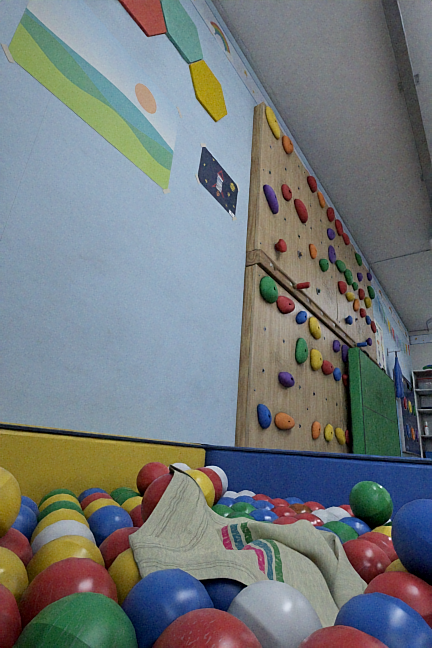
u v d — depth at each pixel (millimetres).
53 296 896
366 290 3589
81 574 261
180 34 1535
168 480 418
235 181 1784
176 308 1275
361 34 1968
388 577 304
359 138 2606
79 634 186
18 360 804
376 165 2829
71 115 1022
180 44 1523
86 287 980
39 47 965
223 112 1761
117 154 1148
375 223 3509
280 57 2118
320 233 2594
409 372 5639
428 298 4950
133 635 206
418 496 791
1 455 658
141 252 1173
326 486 911
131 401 1049
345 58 2094
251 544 380
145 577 267
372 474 859
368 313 3508
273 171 2031
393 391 3278
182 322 1290
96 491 721
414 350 6056
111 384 1000
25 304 835
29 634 190
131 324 1092
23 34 931
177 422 1193
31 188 890
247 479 1044
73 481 764
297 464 973
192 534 375
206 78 1672
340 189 3110
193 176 1486
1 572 269
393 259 4091
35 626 193
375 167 2849
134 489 891
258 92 2206
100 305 1009
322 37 1999
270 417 1504
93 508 575
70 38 1058
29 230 870
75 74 1054
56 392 866
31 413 810
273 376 1659
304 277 2187
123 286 1088
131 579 299
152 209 1248
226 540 423
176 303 1279
